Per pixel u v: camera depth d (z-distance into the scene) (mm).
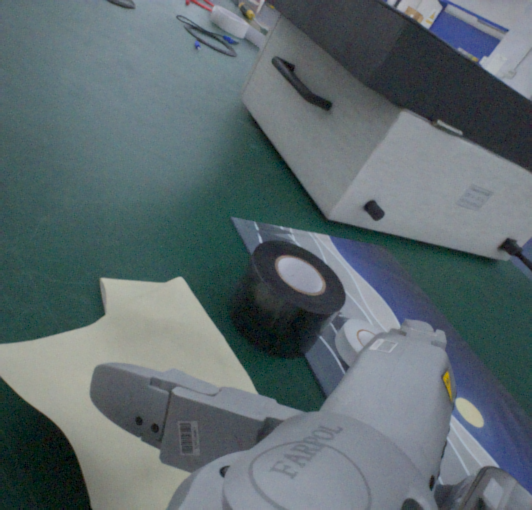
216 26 1253
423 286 581
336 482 95
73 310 280
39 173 367
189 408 162
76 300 287
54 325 265
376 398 148
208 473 105
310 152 611
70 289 291
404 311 495
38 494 197
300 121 637
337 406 147
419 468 132
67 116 461
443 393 159
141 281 329
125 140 483
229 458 113
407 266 607
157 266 351
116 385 182
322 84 609
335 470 99
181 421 162
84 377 230
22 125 408
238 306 337
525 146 617
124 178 425
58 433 220
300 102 643
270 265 334
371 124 528
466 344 508
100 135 465
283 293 314
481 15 7421
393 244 645
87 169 406
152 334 278
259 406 167
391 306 489
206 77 821
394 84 464
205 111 680
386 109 512
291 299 313
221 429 159
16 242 299
